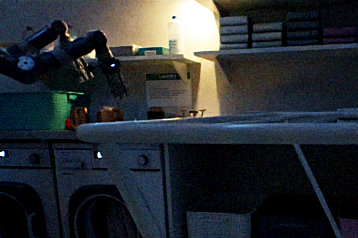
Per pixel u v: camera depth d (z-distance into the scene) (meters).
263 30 1.981
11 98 2.032
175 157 1.885
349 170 2.237
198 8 2.262
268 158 2.331
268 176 2.351
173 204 1.876
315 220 1.763
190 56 2.162
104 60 1.626
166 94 2.395
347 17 2.093
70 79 2.529
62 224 1.890
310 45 1.874
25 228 2.371
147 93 2.421
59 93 2.021
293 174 2.315
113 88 1.742
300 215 2.263
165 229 1.875
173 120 0.404
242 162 2.372
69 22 2.459
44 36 1.817
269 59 2.205
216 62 2.296
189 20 2.287
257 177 2.368
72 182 1.941
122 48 2.214
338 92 2.173
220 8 2.087
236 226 1.870
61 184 1.958
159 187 1.839
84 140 0.260
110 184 1.895
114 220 2.053
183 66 2.290
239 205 2.351
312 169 2.284
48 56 1.460
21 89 2.625
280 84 2.236
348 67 2.138
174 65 2.181
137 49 2.241
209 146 2.322
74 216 1.920
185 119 0.433
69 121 2.024
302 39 1.963
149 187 1.851
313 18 1.916
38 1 2.480
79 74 1.922
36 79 1.464
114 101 2.488
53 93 1.997
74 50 1.525
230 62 2.278
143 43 2.375
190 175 2.063
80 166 1.877
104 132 0.250
